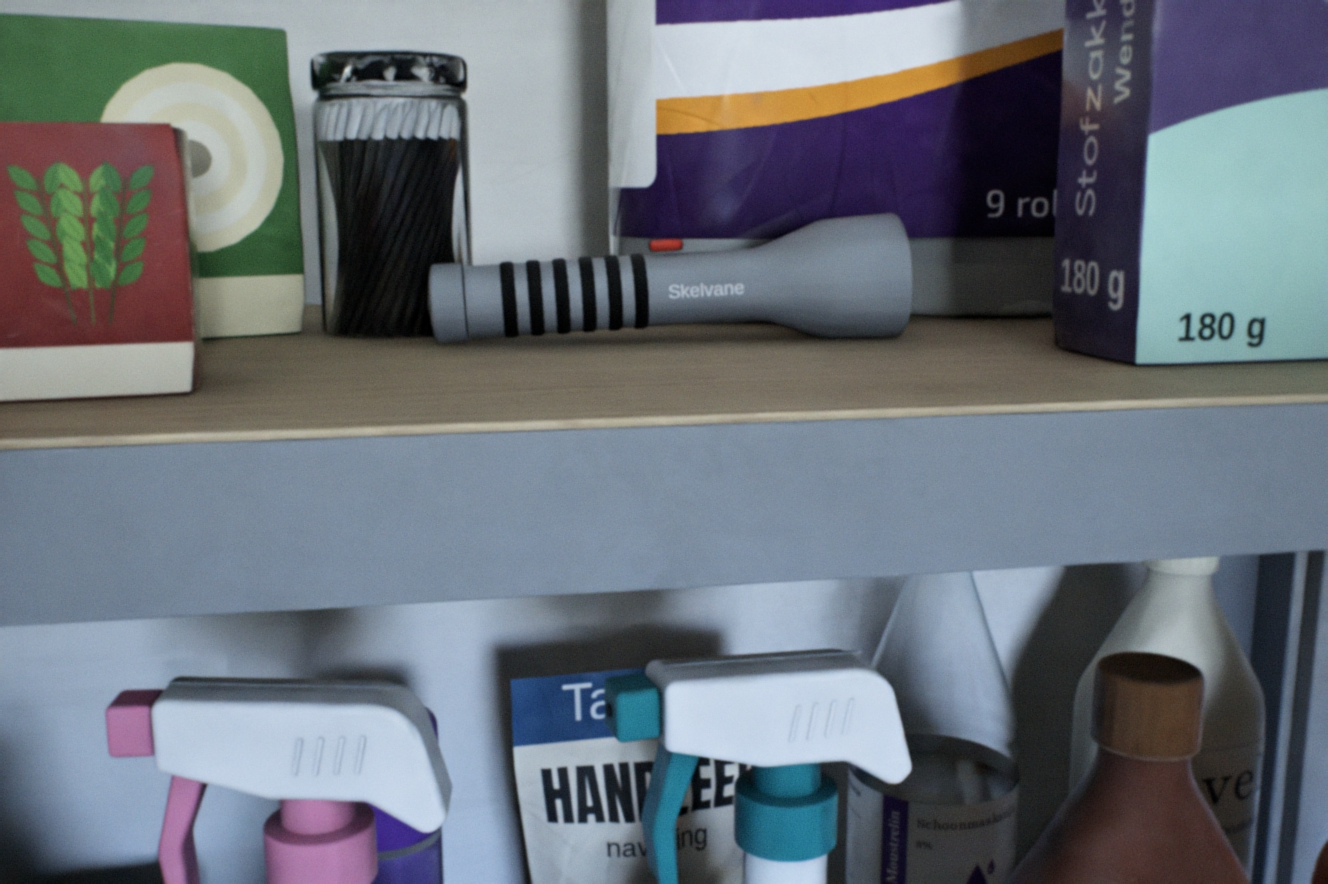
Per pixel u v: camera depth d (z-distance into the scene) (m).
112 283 0.335
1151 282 0.391
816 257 0.452
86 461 0.288
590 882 0.596
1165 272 0.391
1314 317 0.404
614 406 0.327
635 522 0.314
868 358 0.417
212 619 0.659
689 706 0.392
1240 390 0.349
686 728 0.393
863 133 0.514
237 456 0.294
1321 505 0.347
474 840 0.707
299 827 0.388
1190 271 0.392
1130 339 0.396
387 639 0.677
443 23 0.625
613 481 0.311
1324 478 0.346
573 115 0.644
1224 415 0.337
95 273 0.333
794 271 0.453
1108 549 0.338
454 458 0.303
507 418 0.310
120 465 0.290
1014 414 0.327
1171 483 0.338
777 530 0.321
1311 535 0.349
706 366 0.399
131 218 0.334
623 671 0.596
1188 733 0.431
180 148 0.338
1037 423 0.328
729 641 0.712
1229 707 0.622
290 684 0.390
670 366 0.400
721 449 0.314
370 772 0.385
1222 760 0.624
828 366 0.398
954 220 0.527
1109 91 0.398
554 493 0.309
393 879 0.557
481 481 0.305
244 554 0.298
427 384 0.365
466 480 0.305
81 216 0.330
